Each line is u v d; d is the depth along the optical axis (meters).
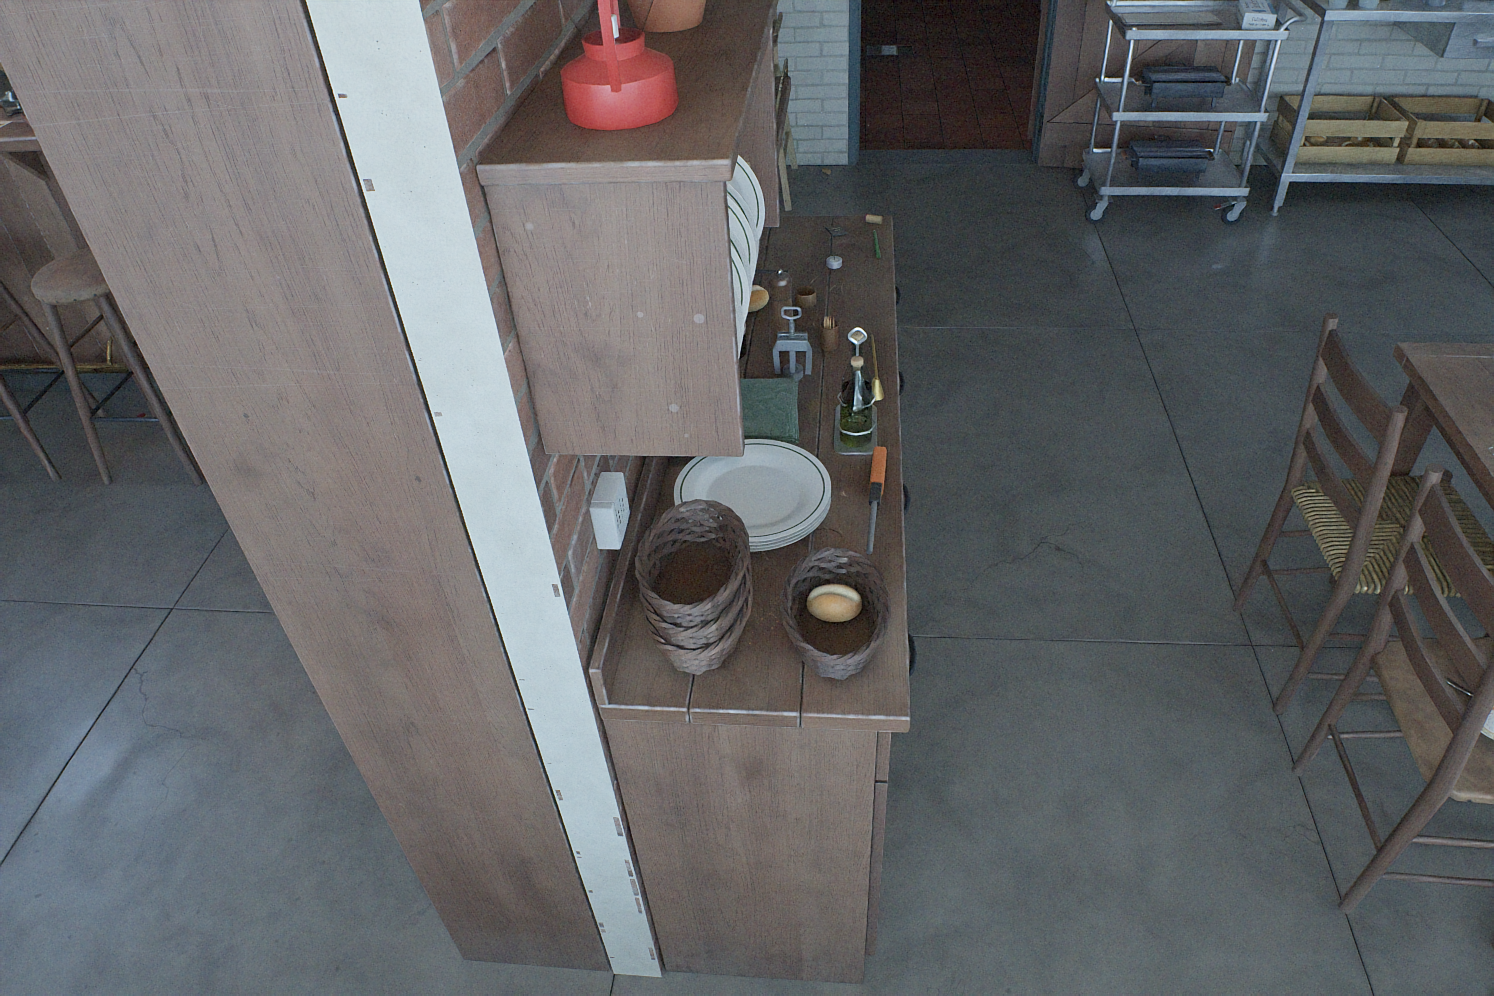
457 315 1.025
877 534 1.687
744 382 1.998
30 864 2.275
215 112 0.905
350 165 0.932
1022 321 3.867
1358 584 2.137
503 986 2.025
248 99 0.894
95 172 0.954
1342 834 2.177
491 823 1.687
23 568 3.071
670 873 1.763
